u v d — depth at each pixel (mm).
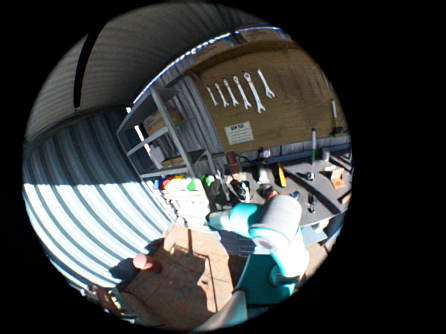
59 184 497
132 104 1290
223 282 570
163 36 333
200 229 1338
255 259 268
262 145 740
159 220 1573
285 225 77
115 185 1111
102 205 914
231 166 797
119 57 374
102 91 676
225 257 880
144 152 1538
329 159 250
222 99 688
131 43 288
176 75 814
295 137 516
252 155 913
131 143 1372
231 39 343
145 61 594
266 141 702
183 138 1148
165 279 786
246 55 372
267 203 133
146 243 1248
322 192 211
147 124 874
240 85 571
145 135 1461
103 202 934
